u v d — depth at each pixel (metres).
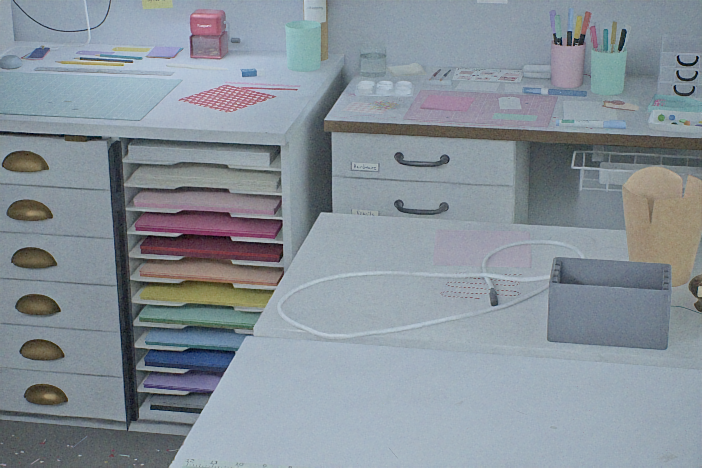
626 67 3.516
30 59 3.600
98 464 3.375
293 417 1.649
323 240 2.124
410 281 1.988
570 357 1.798
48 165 3.239
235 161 3.189
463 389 1.706
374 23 3.592
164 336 3.390
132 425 3.509
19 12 3.752
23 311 3.349
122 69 3.523
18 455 3.416
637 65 3.510
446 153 3.210
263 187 3.199
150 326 3.355
